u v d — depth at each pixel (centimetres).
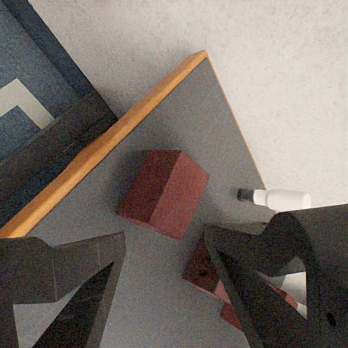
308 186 47.7
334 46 28.6
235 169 38.6
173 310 31.3
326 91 32.8
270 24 30.6
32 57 62.4
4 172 44.1
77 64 60.1
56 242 21.0
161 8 37.1
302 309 77.8
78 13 47.3
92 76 60.4
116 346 25.8
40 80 63.9
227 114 36.3
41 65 63.9
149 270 28.2
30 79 62.4
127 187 25.4
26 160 46.4
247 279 8.6
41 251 5.2
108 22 44.8
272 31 31.1
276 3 28.6
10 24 58.8
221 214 36.9
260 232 6.8
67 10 48.3
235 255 8.0
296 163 45.0
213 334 37.6
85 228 22.7
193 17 35.4
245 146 40.2
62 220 21.2
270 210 47.8
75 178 22.0
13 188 45.2
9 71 59.3
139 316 27.6
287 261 5.1
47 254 5.4
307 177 46.1
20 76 60.9
